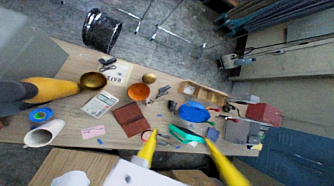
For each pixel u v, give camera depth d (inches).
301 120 46.28
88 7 51.52
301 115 49.63
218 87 77.57
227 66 71.90
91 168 18.78
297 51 55.64
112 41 52.45
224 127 24.66
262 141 45.14
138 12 60.09
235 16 37.41
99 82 16.39
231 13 39.50
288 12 34.02
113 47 54.32
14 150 39.93
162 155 59.72
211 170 68.24
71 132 15.06
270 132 44.18
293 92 54.38
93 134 15.93
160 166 58.92
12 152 39.71
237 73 77.55
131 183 3.15
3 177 38.55
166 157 60.46
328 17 50.01
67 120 14.99
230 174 3.44
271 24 37.09
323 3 27.59
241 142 22.59
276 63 61.04
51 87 7.59
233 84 81.48
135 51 58.11
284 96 56.51
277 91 59.50
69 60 15.51
